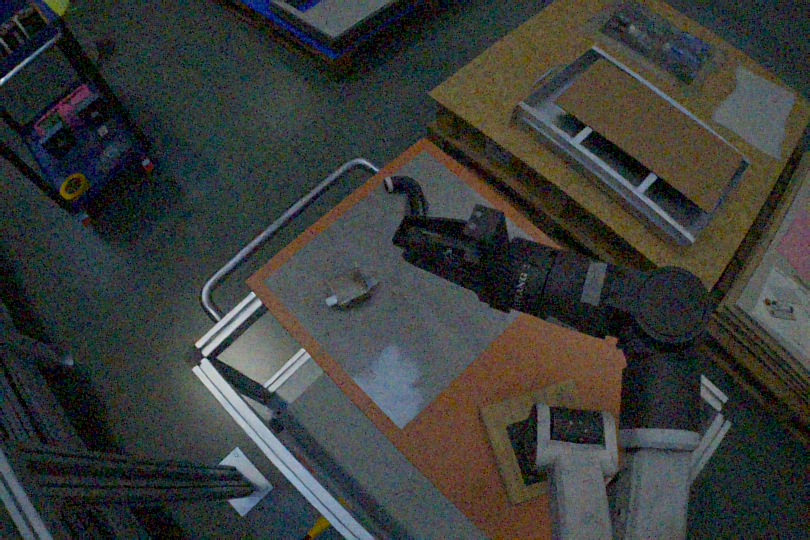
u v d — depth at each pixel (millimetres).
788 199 1495
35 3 1297
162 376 1592
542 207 1624
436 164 852
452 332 741
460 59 2059
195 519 1415
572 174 1472
